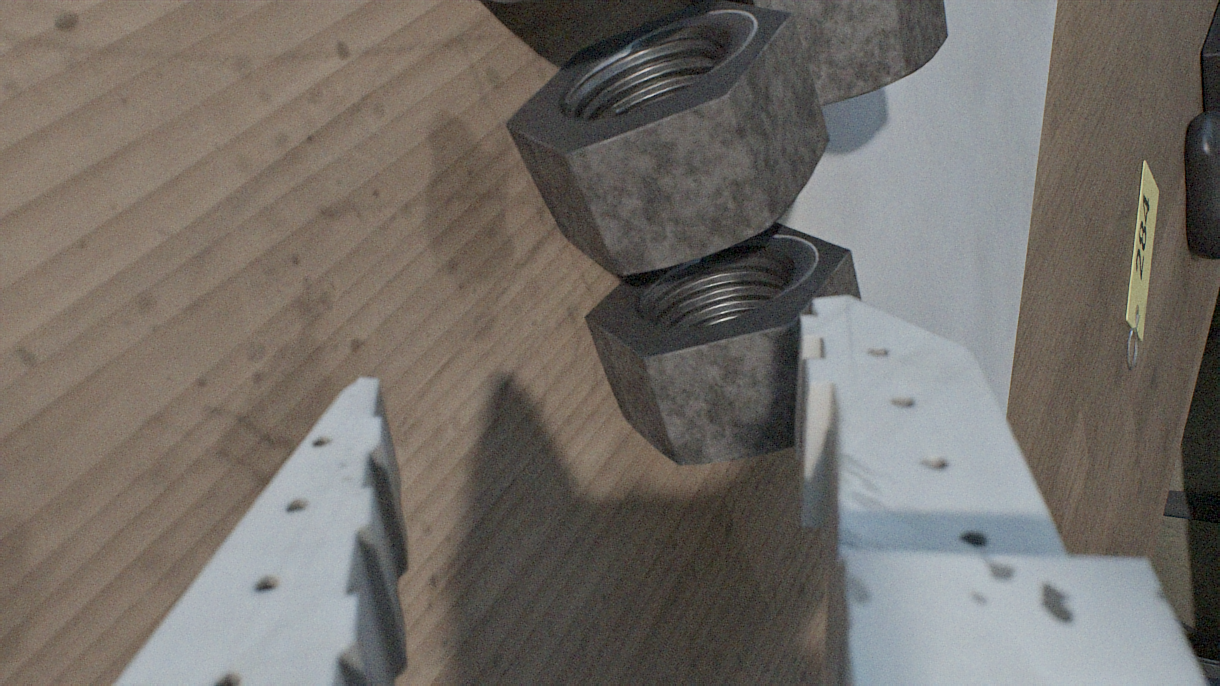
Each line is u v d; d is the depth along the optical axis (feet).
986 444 0.279
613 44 0.615
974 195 1.226
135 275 0.419
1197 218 2.393
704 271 0.677
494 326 0.588
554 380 0.633
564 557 0.650
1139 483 2.163
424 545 0.554
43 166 0.388
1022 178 1.376
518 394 0.607
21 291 0.385
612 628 0.695
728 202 0.527
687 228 0.537
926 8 0.686
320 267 0.491
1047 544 0.240
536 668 0.634
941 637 0.178
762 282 0.668
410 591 0.548
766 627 0.871
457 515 0.573
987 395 0.303
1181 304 2.460
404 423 0.538
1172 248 2.320
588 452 0.664
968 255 1.221
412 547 0.547
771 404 0.586
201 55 0.437
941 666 0.173
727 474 0.805
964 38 1.169
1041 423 1.526
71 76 0.395
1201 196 2.368
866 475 0.269
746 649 0.846
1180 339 2.476
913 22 0.670
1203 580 7.060
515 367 0.604
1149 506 2.271
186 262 0.436
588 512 0.667
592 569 0.674
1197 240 2.419
